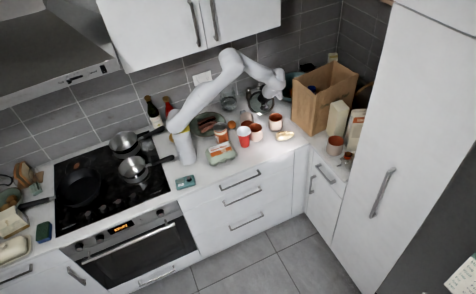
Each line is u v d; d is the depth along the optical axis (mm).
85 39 1109
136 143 1720
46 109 1587
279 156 1652
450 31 741
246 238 2267
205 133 1808
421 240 894
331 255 2127
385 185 1230
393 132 1076
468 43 711
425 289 953
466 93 762
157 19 1225
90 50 1097
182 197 1539
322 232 2047
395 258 1345
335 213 1755
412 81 916
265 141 1722
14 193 1609
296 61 2074
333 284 1993
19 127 1584
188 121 1423
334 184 1634
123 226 1522
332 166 1551
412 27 842
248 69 1332
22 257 1374
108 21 1154
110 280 1796
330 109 1593
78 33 1113
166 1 1194
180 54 1362
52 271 1528
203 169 1627
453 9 714
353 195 1493
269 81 1404
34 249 1398
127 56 1272
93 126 1767
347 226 1675
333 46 2123
